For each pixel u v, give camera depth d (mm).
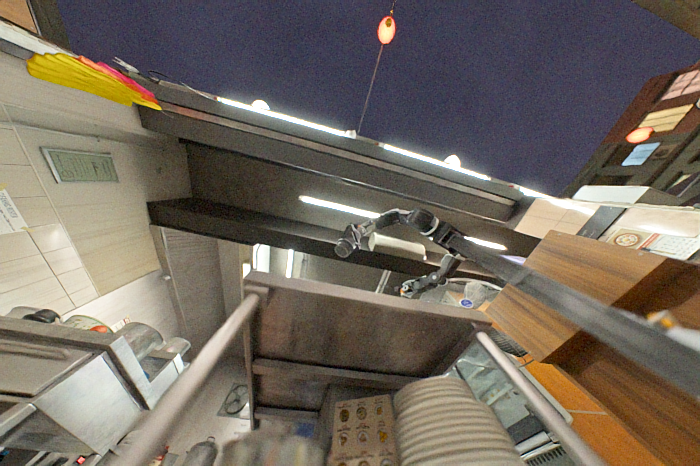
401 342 538
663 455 390
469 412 298
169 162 1617
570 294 303
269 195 1980
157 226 1561
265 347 540
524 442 1022
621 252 487
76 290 1159
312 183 1930
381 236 1736
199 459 1589
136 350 704
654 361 208
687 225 732
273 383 640
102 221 1224
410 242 1791
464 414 295
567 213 1160
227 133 1249
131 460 142
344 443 452
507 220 1580
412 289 906
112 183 1234
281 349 546
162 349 944
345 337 522
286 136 1270
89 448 603
